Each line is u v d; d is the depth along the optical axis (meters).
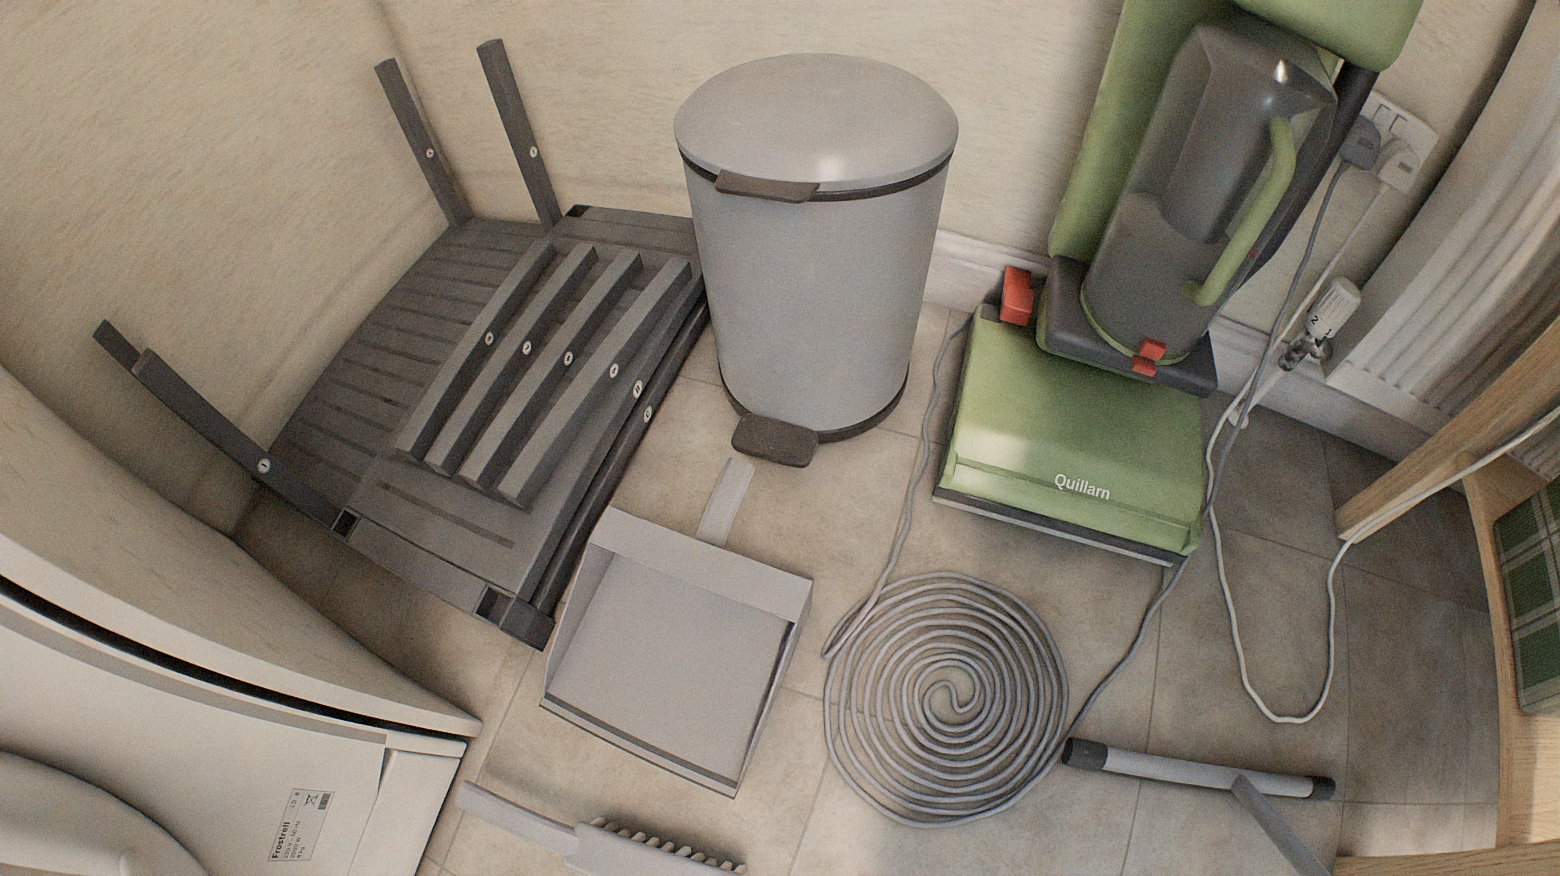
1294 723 0.460
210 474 0.570
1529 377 0.258
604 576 0.596
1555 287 0.235
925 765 0.484
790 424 0.643
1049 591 0.573
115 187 0.323
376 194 0.738
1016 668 0.527
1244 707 0.481
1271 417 0.681
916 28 0.491
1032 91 0.505
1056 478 0.566
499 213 0.948
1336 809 0.394
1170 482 0.544
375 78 0.639
